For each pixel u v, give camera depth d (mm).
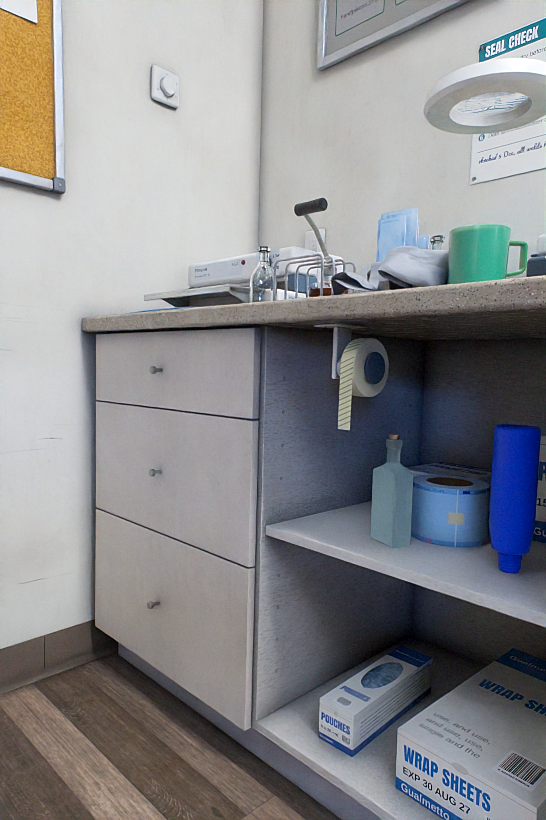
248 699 1116
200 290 1313
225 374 1114
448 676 1306
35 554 1446
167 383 1256
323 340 1169
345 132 1607
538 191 1249
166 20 1585
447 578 845
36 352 1407
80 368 1488
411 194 1467
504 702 1035
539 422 1253
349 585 1296
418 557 935
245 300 1328
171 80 1574
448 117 982
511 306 693
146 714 1333
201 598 1198
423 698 1217
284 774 1143
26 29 1326
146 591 1350
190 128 1663
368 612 1356
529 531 852
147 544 1339
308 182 1710
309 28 1685
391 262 863
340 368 933
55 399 1449
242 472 1090
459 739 928
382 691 1101
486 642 1360
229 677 1142
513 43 1275
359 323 950
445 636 1435
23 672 1446
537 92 892
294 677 1189
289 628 1166
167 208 1630
